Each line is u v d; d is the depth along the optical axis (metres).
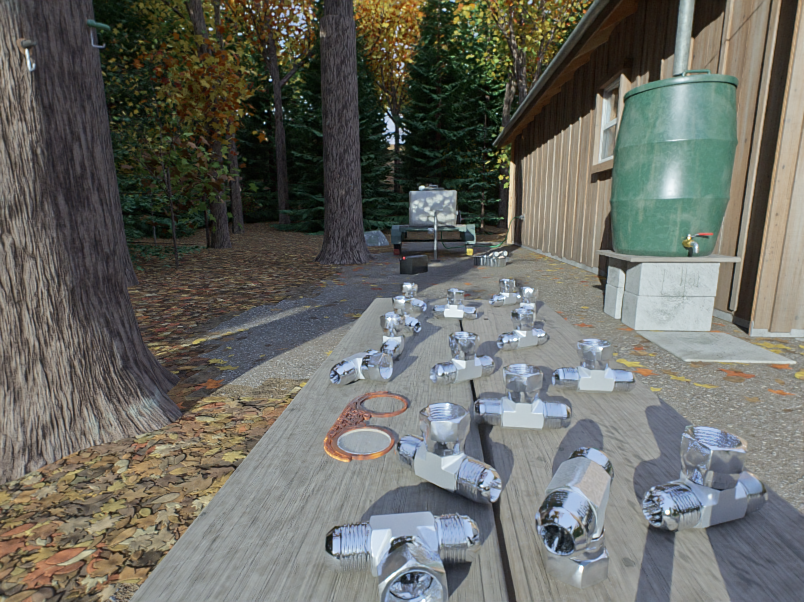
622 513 0.245
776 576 0.201
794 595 0.191
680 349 2.010
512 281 0.806
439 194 6.822
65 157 1.182
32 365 1.140
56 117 1.156
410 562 0.171
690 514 0.221
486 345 0.569
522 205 9.068
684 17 2.276
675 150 2.184
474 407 0.354
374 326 0.675
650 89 2.247
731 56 2.570
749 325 2.407
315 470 0.290
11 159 1.085
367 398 0.402
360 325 0.682
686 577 0.201
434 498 0.260
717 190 2.208
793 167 2.082
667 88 2.187
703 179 2.182
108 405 1.260
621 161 2.410
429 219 6.911
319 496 0.262
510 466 0.292
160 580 0.202
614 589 0.195
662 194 2.245
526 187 8.645
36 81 1.108
